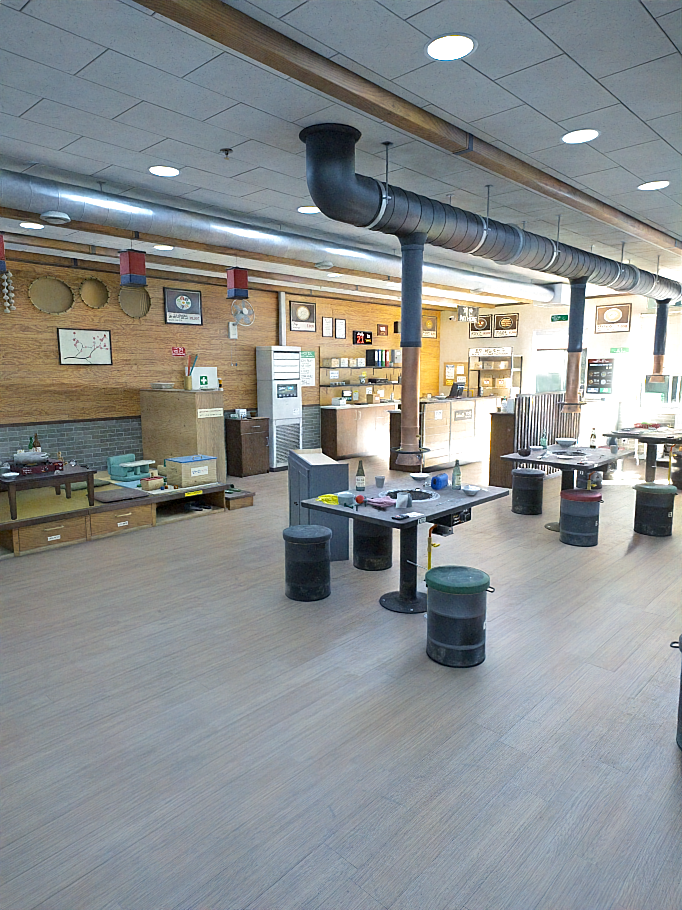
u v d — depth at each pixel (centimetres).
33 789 224.0
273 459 879.9
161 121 288.6
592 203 420.1
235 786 223.6
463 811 210.9
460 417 920.8
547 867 188.3
